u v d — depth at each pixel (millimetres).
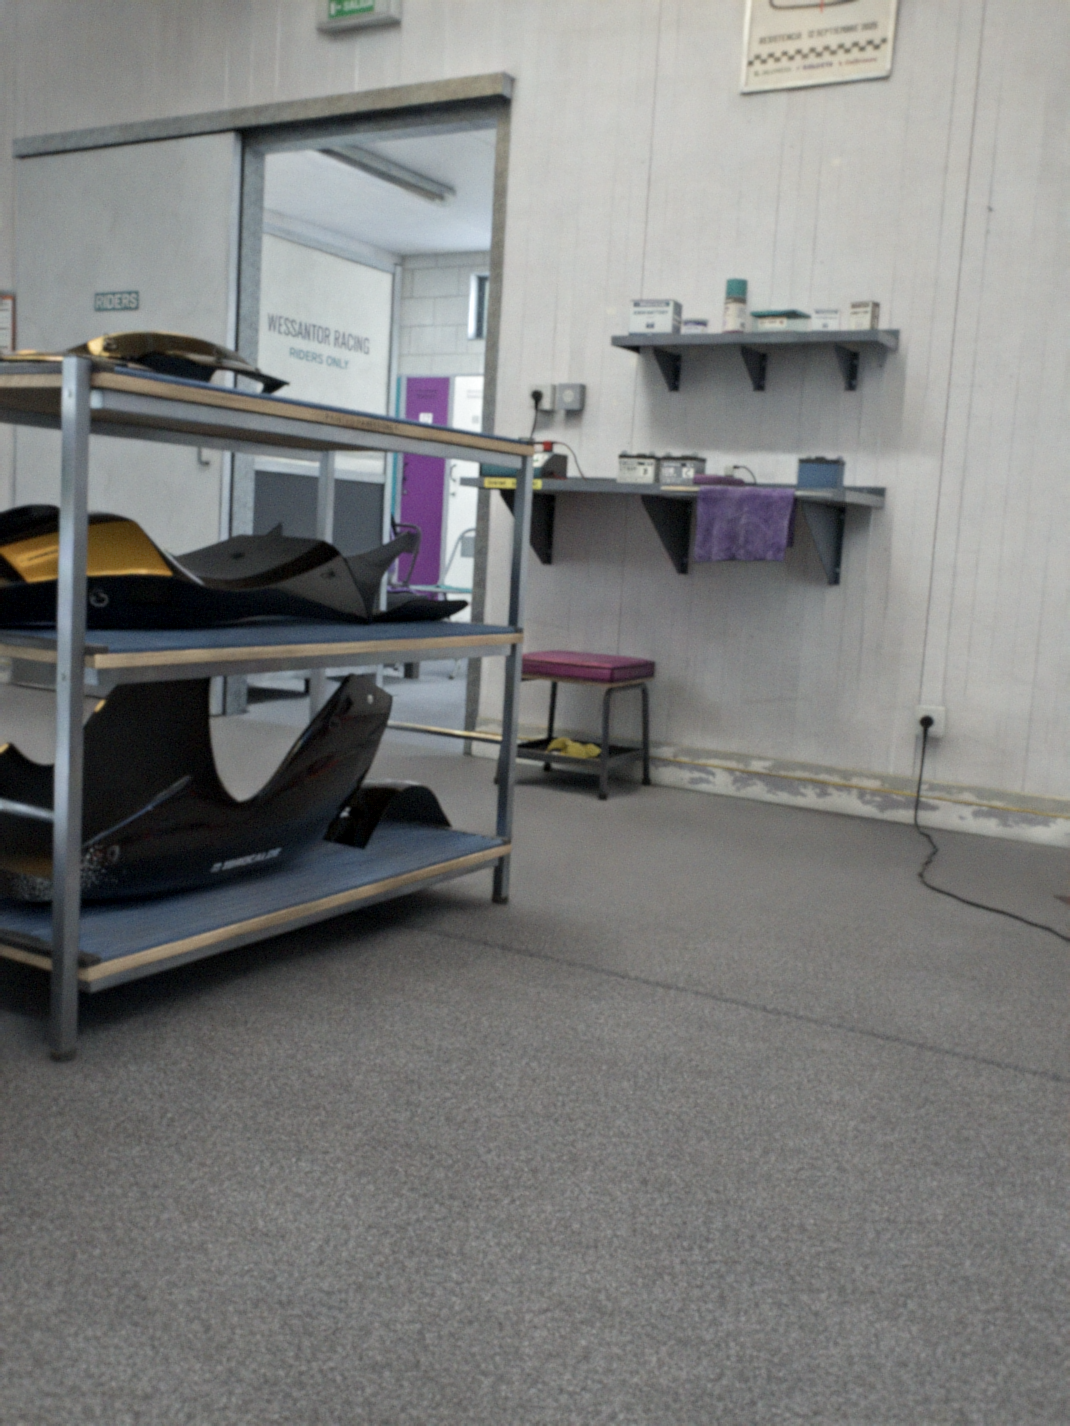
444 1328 1303
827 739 4107
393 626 2557
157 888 2129
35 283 5585
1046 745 3791
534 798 4006
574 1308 1350
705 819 3848
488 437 2570
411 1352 1261
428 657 2507
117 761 2553
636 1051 2048
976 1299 1412
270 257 5440
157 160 5202
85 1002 2112
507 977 2356
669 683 4358
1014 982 2504
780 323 3929
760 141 4082
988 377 3800
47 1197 1505
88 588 1997
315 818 2362
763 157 4079
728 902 2952
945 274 3839
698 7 4147
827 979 2454
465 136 6881
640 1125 1787
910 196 3872
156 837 2065
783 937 2707
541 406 4470
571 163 4403
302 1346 1260
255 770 4184
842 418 4015
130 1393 1178
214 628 2252
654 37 4227
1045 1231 1567
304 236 5579
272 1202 1525
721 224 4159
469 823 3602
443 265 9763
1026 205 3716
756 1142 1757
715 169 4158
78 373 1772
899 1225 1560
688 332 4066
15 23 5643
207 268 5113
